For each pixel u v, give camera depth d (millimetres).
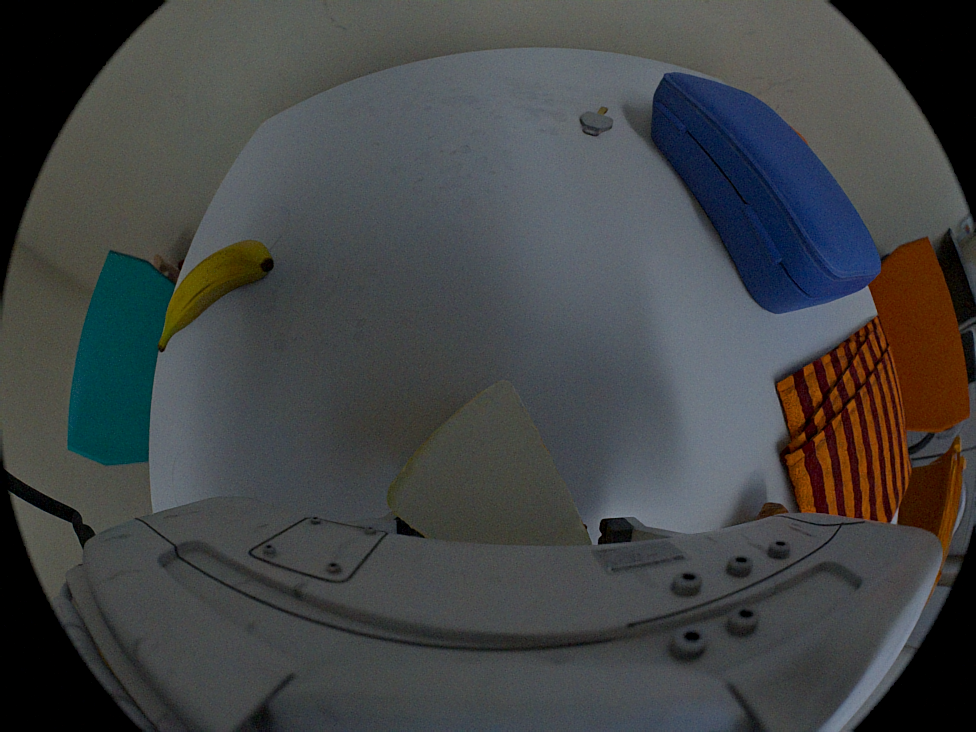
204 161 313
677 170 181
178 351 188
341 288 179
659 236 171
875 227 401
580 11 201
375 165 208
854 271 85
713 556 52
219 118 245
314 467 154
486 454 99
